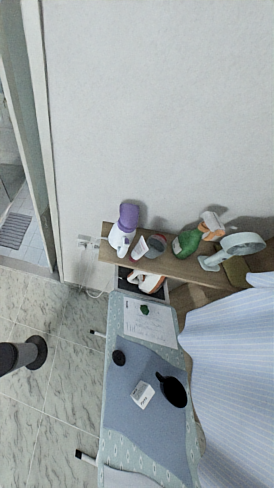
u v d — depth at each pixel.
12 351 0.709
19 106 0.570
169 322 0.786
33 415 1.161
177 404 0.585
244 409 0.374
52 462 1.032
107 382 0.663
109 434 0.579
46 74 0.398
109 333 0.768
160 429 0.582
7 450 1.068
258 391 0.362
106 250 0.667
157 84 0.358
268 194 0.473
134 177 0.549
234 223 0.582
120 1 0.289
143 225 0.719
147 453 0.550
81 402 1.192
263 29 0.272
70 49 0.353
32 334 1.468
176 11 0.281
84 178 0.609
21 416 1.160
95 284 1.512
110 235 0.660
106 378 0.670
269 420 0.326
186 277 0.585
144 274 0.784
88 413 1.157
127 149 0.484
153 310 0.822
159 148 0.458
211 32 0.288
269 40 0.278
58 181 0.656
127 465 0.537
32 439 1.093
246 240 0.461
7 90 0.507
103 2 0.295
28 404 1.195
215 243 0.668
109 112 0.424
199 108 0.370
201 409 0.494
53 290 1.705
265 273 0.361
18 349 0.798
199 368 0.548
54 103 0.443
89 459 1.021
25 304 1.629
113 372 0.681
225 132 0.390
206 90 0.345
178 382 0.613
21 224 2.288
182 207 0.590
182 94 0.360
